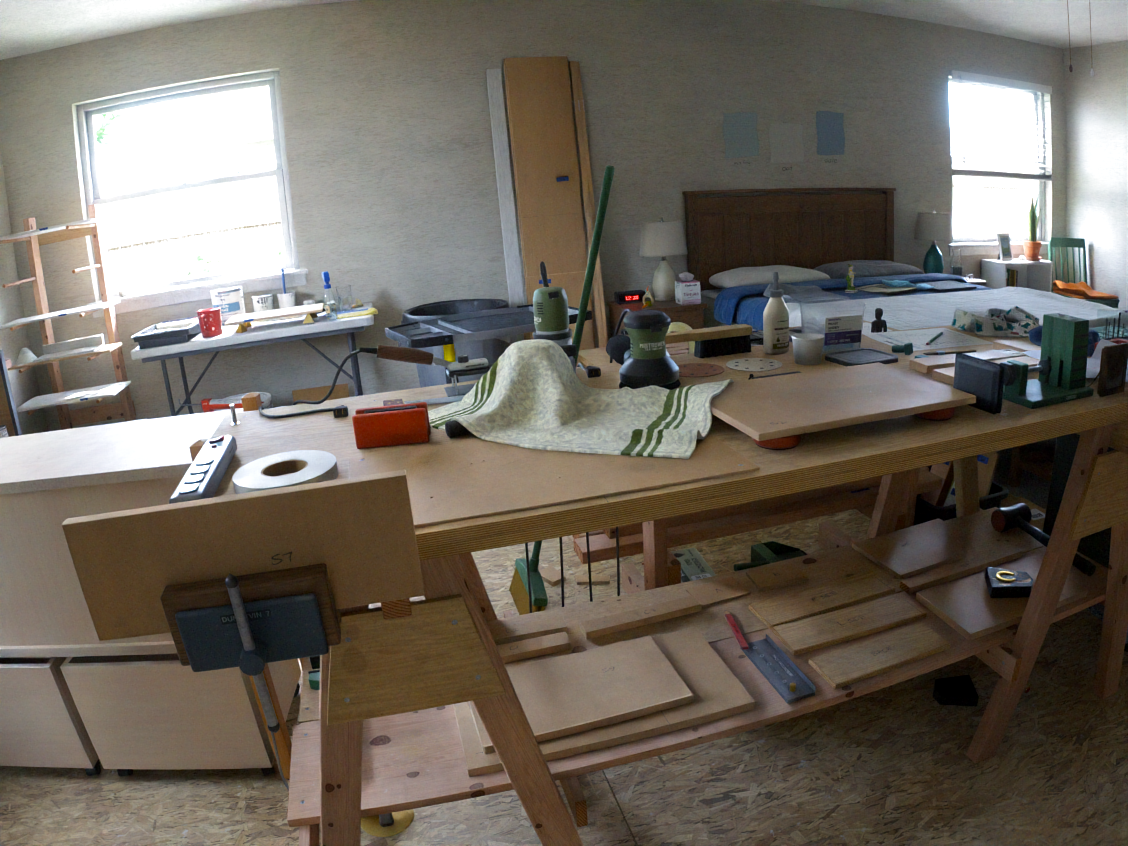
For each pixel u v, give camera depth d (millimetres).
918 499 2293
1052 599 1398
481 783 1211
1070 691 1660
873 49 4451
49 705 1499
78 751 1545
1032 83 4795
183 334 3364
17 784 1545
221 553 827
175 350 3353
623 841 1432
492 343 3882
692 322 4156
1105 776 1360
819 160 4583
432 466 1136
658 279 4259
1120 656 1564
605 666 1457
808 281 4141
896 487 1929
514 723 1121
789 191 4503
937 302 3429
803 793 1506
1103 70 4507
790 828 1414
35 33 2942
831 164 4611
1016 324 1826
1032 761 1461
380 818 1490
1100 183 4823
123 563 799
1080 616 1966
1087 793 1328
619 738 1282
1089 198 4967
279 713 1586
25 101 3304
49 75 3303
